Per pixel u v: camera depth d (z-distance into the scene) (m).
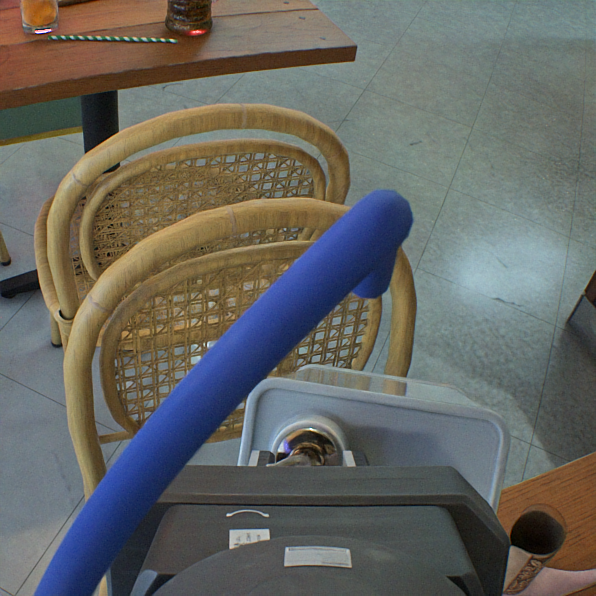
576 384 1.613
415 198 2.029
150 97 2.304
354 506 0.194
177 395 0.081
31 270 1.771
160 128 0.712
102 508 0.082
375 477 0.207
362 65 2.531
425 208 2.002
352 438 0.299
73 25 1.080
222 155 0.777
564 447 1.496
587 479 0.590
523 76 2.611
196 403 0.079
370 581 0.122
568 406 1.570
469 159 2.181
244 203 0.621
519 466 1.463
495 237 1.941
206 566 0.139
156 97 2.305
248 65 1.049
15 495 1.378
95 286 0.631
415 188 2.060
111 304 0.632
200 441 0.081
